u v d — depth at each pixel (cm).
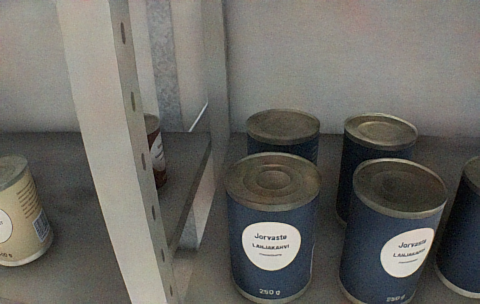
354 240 35.9
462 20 63.2
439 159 64.8
